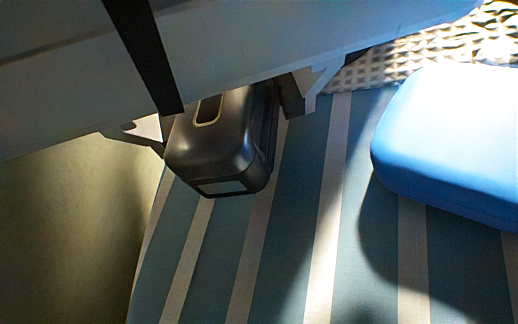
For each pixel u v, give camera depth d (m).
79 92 0.100
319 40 0.109
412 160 0.129
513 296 0.110
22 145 0.113
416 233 0.133
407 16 0.110
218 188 0.144
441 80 0.143
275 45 0.105
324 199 0.157
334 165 0.165
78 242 0.222
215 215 0.177
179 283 0.163
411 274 0.125
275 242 0.155
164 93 0.105
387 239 0.136
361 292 0.129
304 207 0.159
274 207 0.165
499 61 0.158
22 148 0.114
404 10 0.108
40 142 0.114
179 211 0.188
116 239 0.249
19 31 0.082
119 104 0.109
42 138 0.112
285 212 0.161
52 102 0.100
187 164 0.131
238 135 0.127
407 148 0.132
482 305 0.112
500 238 0.120
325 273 0.138
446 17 0.117
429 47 0.180
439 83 0.143
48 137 0.113
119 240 0.251
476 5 0.114
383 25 0.111
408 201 0.141
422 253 0.128
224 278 0.155
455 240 0.126
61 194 0.213
